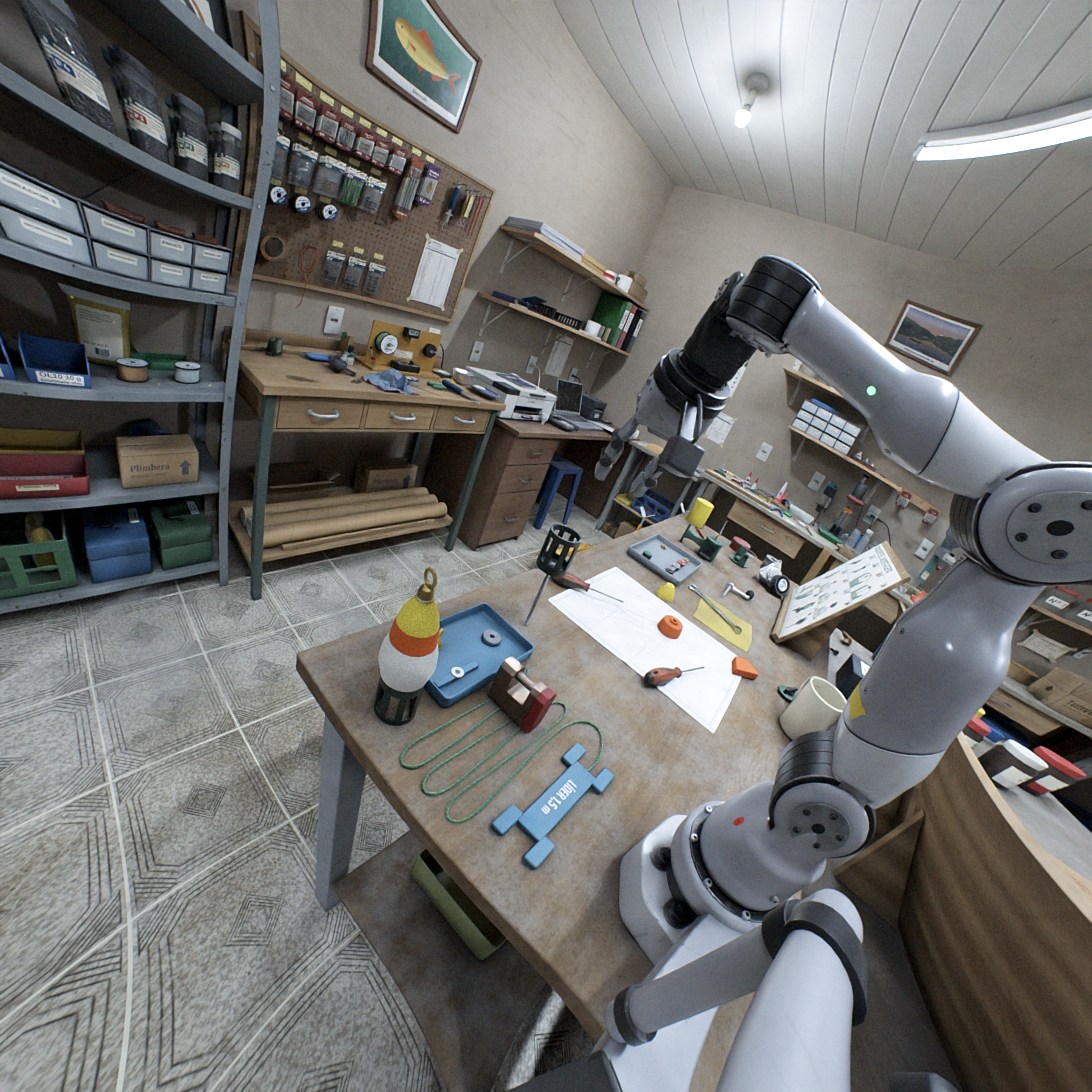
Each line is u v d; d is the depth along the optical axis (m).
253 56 0.999
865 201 1.852
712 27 1.327
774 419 2.741
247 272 1.029
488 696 0.519
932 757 0.206
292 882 0.826
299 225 1.337
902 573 0.774
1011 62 1.173
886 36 1.181
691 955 0.245
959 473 0.186
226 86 0.902
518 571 2.453
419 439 2.385
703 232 2.772
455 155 1.612
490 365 2.557
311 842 0.923
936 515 2.164
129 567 1.193
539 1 1.442
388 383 1.573
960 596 0.197
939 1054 0.371
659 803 0.461
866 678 0.246
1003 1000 0.296
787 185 2.084
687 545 1.267
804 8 1.185
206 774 0.940
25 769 0.801
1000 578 0.182
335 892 0.767
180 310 1.212
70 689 0.947
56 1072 0.591
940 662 0.196
